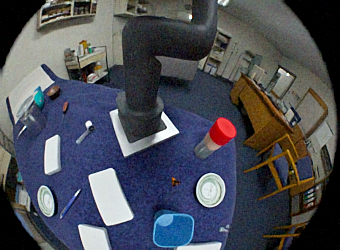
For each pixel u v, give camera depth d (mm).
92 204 150
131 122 225
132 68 144
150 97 205
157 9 1706
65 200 122
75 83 433
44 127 218
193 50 130
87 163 211
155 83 185
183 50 130
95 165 215
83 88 406
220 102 1829
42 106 253
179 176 246
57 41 412
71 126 264
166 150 288
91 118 304
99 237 87
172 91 1692
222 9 1134
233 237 406
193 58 151
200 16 94
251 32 1351
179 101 1537
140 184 216
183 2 1355
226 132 185
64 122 265
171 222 162
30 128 138
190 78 1443
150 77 165
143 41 108
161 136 292
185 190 223
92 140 255
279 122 697
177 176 245
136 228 142
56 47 462
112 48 1684
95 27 878
